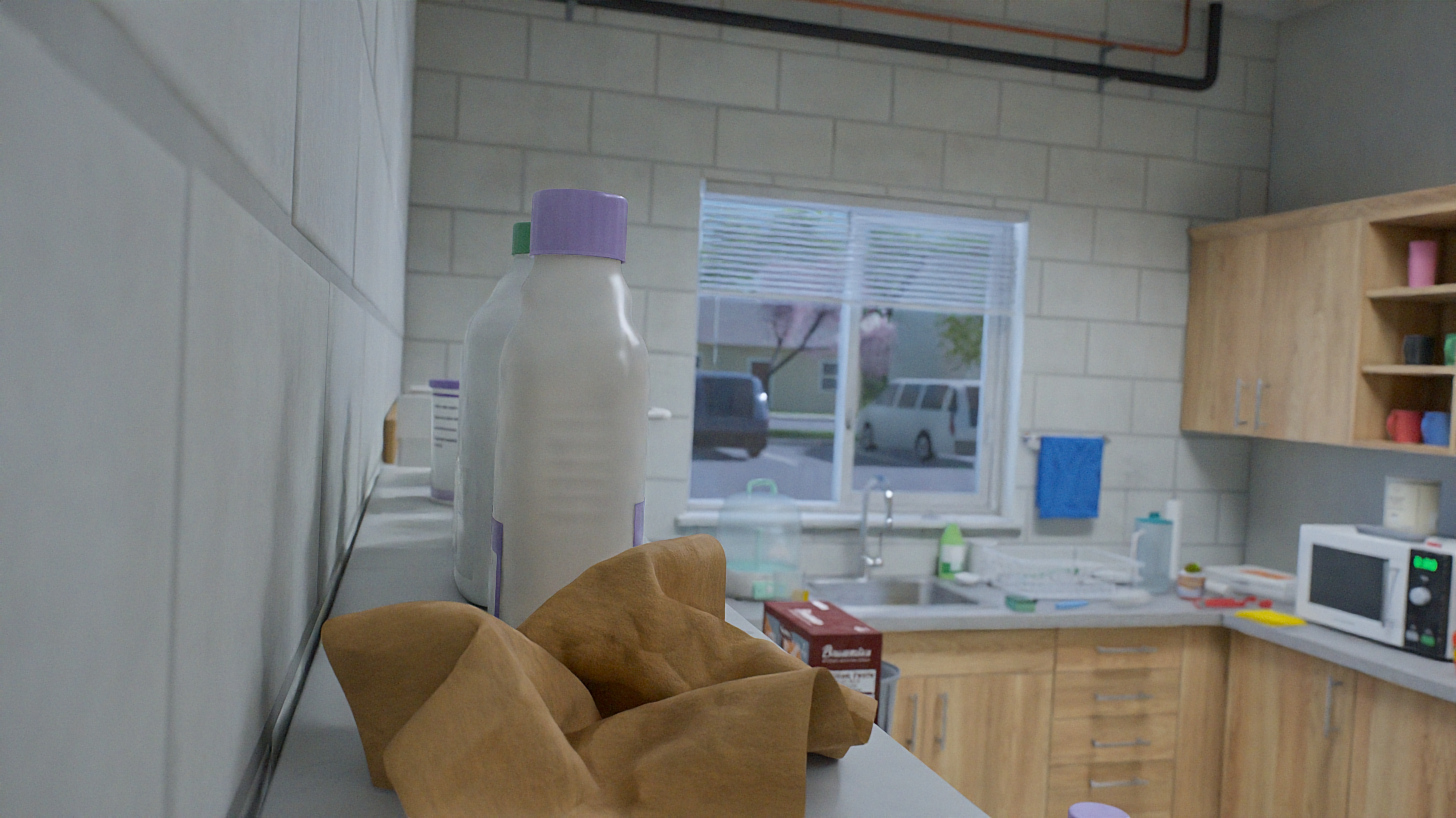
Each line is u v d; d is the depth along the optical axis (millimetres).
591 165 3422
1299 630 3178
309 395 546
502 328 691
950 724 3196
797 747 380
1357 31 3743
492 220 3347
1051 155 3861
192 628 276
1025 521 3897
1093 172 3910
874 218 3804
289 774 411
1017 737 3259
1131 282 3972
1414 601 2908
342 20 638
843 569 3713
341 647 403
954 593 3500
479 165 3328
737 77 3538
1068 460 3859
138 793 224
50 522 163
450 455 1178
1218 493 4116
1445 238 3353
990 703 3229
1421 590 2893
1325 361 3403
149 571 226
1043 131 3848
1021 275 3888
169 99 232
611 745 423
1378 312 3299
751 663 458
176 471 254
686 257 3518
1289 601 3569
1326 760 3031
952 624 3139
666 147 3484
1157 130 3974
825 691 407
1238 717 3358
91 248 177
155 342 223
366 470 1182
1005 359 3962
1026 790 3275
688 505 3662
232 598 335
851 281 3715
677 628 451
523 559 523
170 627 255
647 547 469
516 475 525
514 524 526
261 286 370
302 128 457
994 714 3234
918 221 3850
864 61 3656
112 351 192
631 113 3448
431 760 354
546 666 429
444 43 3287
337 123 633
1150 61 3955
